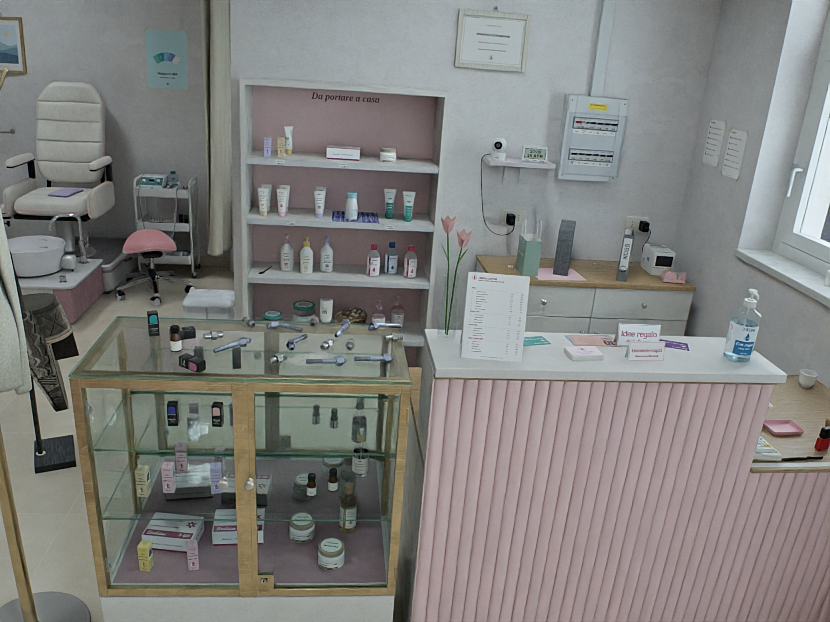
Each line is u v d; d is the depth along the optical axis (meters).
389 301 3.586
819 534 1.970
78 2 4.862
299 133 3.235
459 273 3.582
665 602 2.000
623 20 3.202
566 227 3.283
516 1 3.128
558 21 3.177
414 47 3.158
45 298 2.721
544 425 1.732
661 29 3.234
